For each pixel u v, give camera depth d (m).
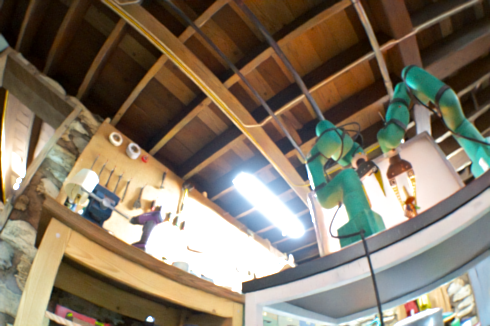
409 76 0.494
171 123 1.901
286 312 0.666
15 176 2.637
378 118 1.750
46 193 1.091
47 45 1.293
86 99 1.725
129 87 1.711
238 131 1.843
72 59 1.447
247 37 1.392
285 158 1.905
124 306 1.145
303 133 1.867
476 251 0.504
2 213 0.806
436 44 0.994
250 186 2.059
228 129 2.000
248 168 2.193
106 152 1.531
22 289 0.772
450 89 0.349
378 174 0.753
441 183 0.956
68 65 1.483
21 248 0.855
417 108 1.324
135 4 1.003
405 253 0.350
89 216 0.736
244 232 2.582
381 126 1.716
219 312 1.038
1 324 0.587
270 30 1.333
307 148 2.123
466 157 1.649
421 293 0.777
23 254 0.863
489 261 1.350
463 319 1.383
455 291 1.703
